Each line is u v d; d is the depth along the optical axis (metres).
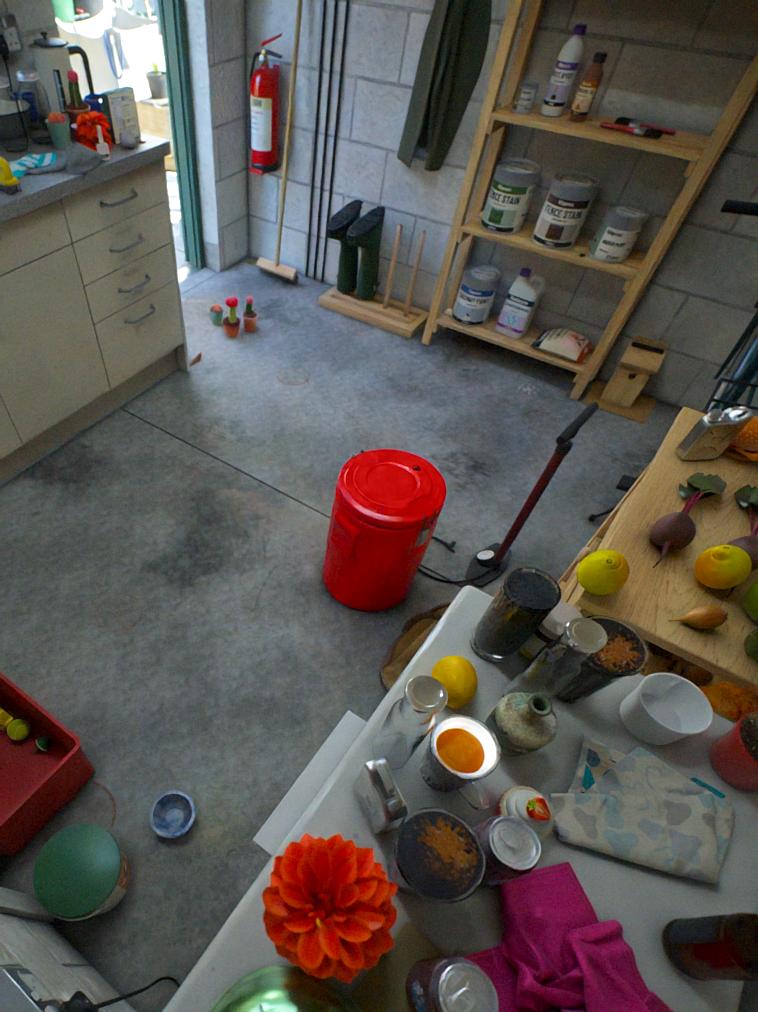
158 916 1.383
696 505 0.943
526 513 1.761
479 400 2.610
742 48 1.787
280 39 2.555
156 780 1.578
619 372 2.486
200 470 2.323
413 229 2.766
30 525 2.139
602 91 2.043
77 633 1.859
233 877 1.435
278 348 2.856
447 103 2.278
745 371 1.486
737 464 1.004
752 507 0.913
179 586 1.974
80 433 2.458
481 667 0.819
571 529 2.140
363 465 1.651
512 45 1.951
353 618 1.899
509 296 2.551
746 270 2.133
